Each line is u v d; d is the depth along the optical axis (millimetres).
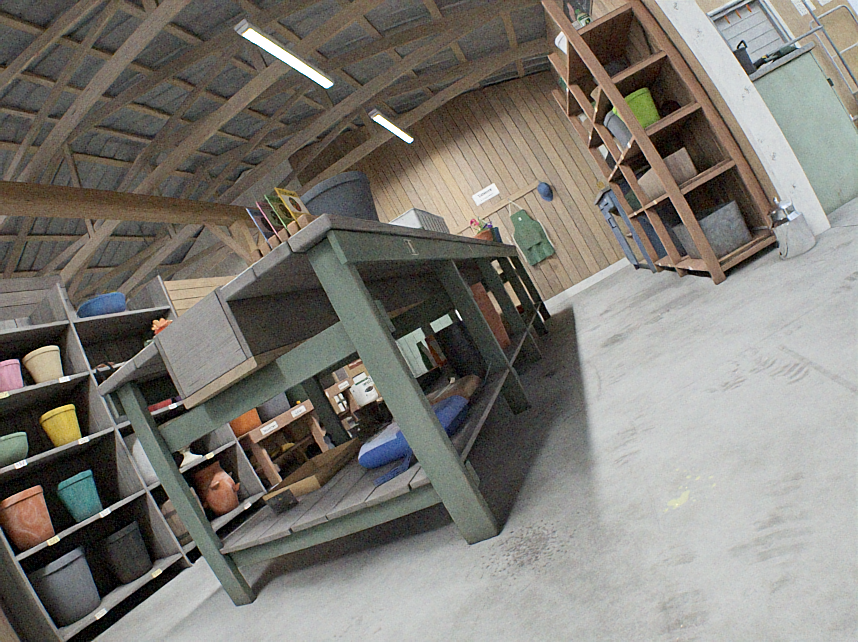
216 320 1219
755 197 2187
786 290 1552
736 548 607
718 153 2521
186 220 4356
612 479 1075
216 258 6535
